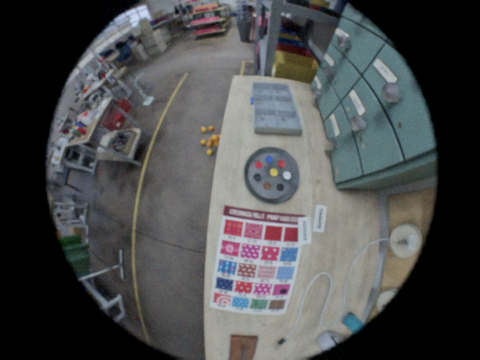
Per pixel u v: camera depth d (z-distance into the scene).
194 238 1.045
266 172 0.289
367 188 0.241
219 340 0.150
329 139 0.255
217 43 2.326
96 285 0.682
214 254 0.239
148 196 1.174
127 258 0.936
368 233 0.225
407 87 0.054
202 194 1.172
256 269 0.226
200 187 1.193
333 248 0.227
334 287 0.190
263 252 0.238
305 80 0.441
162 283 0.875
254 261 0.232
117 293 0.727
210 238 0.250
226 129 0.331
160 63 2.195
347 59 0.164
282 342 0.135
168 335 0.589
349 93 0.189
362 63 0.124
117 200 1.160
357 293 0.168
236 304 0.196
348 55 0.152
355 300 0.159
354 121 0.165
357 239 0.225
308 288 0.200
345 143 0.225
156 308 0.744
